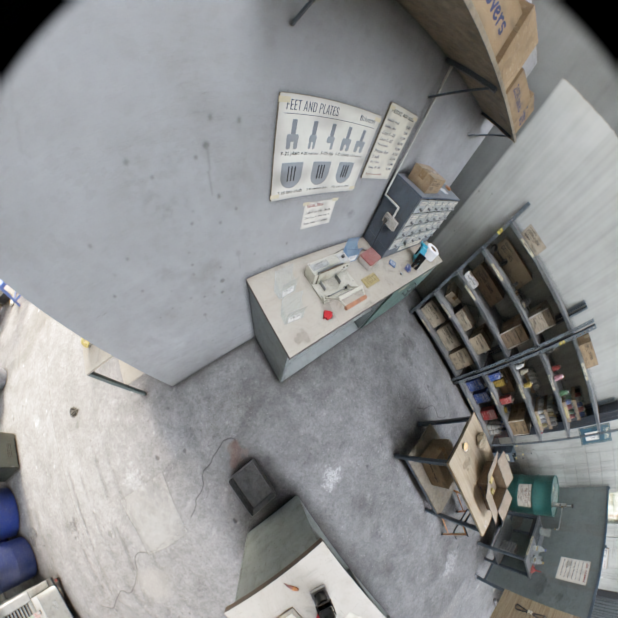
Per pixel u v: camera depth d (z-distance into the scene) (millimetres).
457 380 2362
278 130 505
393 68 409
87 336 573
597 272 680
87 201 283
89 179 249
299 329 1095
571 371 1169
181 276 786
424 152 970
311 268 1137
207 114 347
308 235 1158
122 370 1187
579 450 1123
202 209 606
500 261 1472
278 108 434
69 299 410
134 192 382
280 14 177
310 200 914
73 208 259
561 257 979
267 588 590
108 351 732
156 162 365
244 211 741
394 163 945
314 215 1029
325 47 298
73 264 358
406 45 316
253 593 573
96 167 244
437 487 1635
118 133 228
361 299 1109
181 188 487
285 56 294
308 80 388
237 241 857
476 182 1412
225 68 260
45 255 254
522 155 873
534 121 595
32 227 177
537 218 1049
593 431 938
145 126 265
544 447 1635
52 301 350
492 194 1336
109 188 313
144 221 477
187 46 163
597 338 823
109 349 730
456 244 1984
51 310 362
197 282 888
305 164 694
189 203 551
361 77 427
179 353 1246
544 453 1641
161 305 822
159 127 293
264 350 1730
